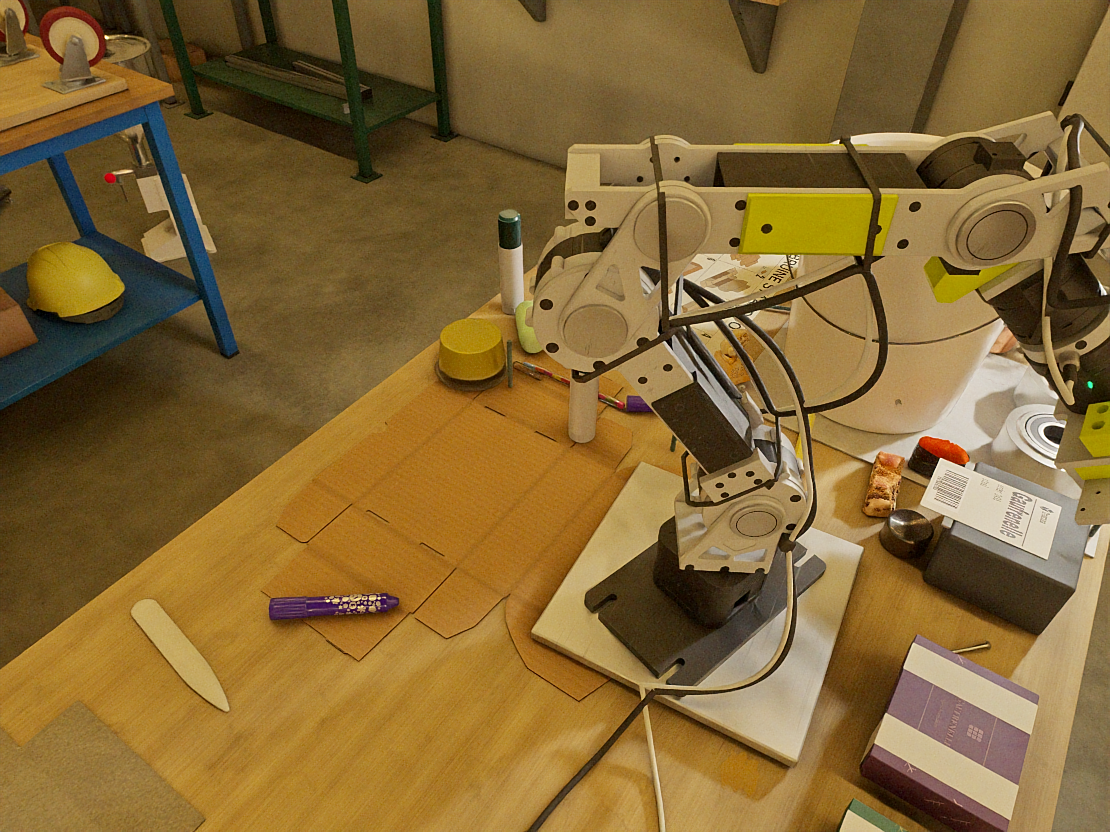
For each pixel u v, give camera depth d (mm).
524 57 3142
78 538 1859
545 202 3117
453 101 3482
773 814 616
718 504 612
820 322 883
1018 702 645
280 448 2089
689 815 614
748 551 652
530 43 3090
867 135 922
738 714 659
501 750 649
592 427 902
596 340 507
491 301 1125
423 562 785
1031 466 845
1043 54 2171
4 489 1967
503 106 3339
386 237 2899
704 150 486
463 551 796
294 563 781
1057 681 703
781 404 967
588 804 619
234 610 743
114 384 2268
